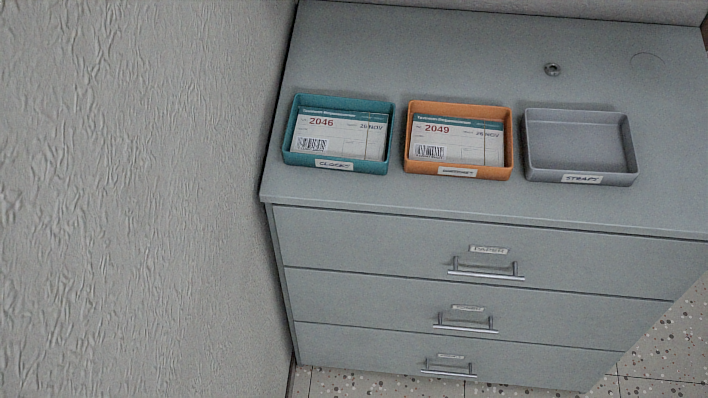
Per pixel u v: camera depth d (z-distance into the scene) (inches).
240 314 41.08
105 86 19.39
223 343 37.16
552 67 47.06
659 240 41.20
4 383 15.40
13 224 15.21
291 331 62.12
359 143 42.93
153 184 24.02
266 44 42.01
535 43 48.42
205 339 33.17
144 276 23.90
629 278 45.61
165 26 23.87
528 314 52.04
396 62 47.38
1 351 15.16
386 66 47.17
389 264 47.35
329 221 43.19
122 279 21.89
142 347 24.31
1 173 14.57
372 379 69.60
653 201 41.21
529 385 65.75
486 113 44.01
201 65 28.61
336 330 58.71
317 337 60.57
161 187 24.89
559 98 45.64
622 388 69.16
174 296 27.58
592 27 49.31
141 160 22.67
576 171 40.73
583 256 43.74
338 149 42.67
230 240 36.74
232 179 36.00
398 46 48.22
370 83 46.32
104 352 20.94
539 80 46.51
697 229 40.15
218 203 33.46
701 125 44.41
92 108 18.68
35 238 16.22
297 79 46.50
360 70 46.96
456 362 62.41
